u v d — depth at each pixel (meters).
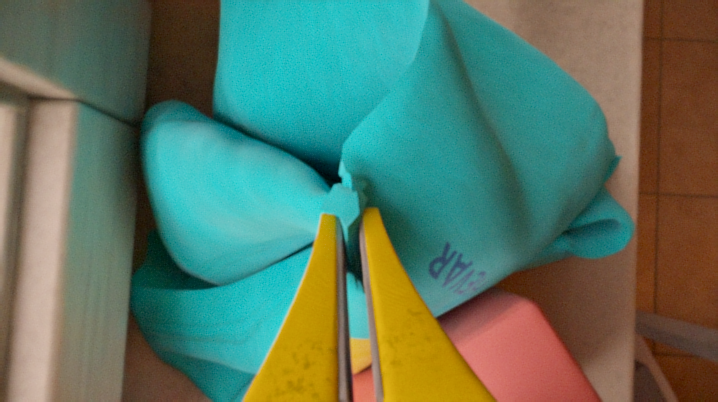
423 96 0.140
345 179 0.137
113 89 0.229
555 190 0.203
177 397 0.296
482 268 0.178
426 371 0.086
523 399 0.165
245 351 0.252
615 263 0.297
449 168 0.151
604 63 0.304
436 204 0.152
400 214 0.148
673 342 0.873
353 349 0.168
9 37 0.164
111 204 0.232
